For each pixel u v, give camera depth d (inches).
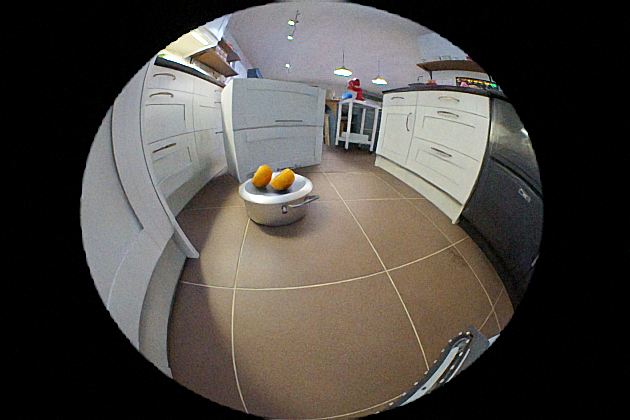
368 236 20.52
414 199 32.04
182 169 21.27
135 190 5.38
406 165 37.48
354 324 9.92
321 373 5.42
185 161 22.19
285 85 26.17
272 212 19.70
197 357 4.06
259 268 15.21
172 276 10.20
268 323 9.78
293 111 33.18
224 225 21.01
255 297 12.03
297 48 49.14
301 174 41.00
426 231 21.41
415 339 6.96
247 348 7.03
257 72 72.58
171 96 9.91
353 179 39.82
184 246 13.12
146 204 6.89
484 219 13.73
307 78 125.52
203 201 27.04
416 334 7.49
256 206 19.32
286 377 4.84
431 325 7.74
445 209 26.63
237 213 23.96
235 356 5.89
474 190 16.76
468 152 15.76
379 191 34.19
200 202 26.65
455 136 17.88
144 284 4.69
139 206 5.97
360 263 16.40
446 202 26.17
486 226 13.14
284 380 4.49
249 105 24.74
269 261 16.21
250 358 6.12
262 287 13.16
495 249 10.61
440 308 9.20
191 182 27.43
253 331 8.77
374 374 4.56
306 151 44.67
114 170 2.63
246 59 54.45
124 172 3.76
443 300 9.99
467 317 6.12
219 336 7.33
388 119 39.98
